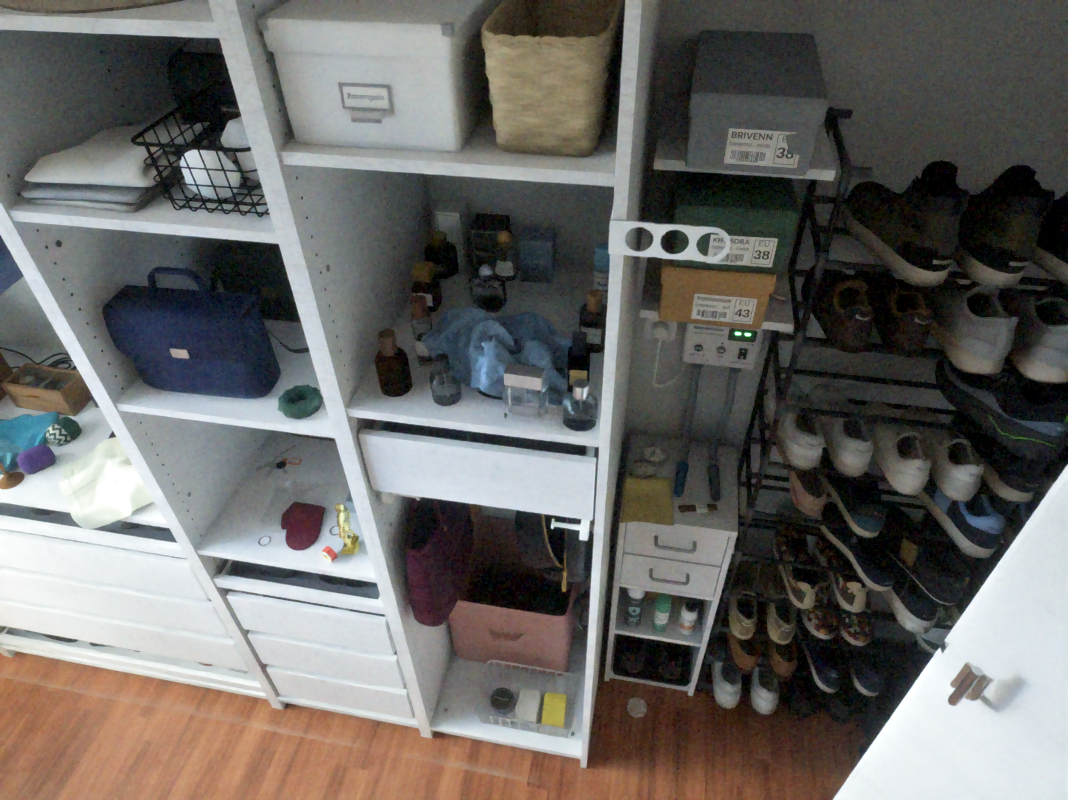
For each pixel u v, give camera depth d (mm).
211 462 1779
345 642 1932
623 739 2233
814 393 1709
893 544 1801
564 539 1735
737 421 1924
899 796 1550
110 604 2054
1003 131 1334
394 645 1923
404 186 1474
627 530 1833
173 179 1204
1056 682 1117
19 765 2210
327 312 1196
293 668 2106
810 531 2023
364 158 971
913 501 1995
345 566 1710
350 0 953
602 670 2401
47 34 1187
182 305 1324
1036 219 1118
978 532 1583
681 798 2105
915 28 1253
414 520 1684
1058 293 1396
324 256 1162
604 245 1401
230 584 1839
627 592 2077
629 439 2045
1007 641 1155
